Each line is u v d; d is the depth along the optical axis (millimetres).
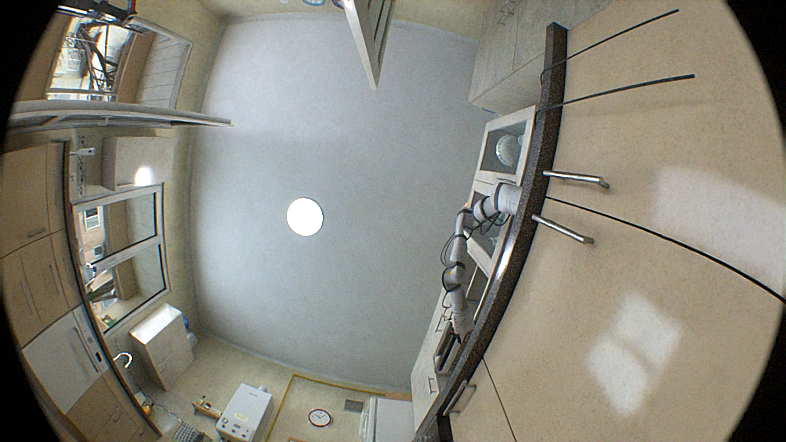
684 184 153
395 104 2224
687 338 110
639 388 149
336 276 2623
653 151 206
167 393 1604
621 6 196
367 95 2202
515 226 537
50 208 374
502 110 1569
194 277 2669
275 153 2323
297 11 1885
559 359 323
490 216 944
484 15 1434
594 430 180
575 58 381
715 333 72
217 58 2032
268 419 1969
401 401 1890
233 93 2154
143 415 942
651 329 170
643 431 105
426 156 2339
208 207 2448
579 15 411
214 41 1916
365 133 2289
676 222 165
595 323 274
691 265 132
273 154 2325
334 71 2139
